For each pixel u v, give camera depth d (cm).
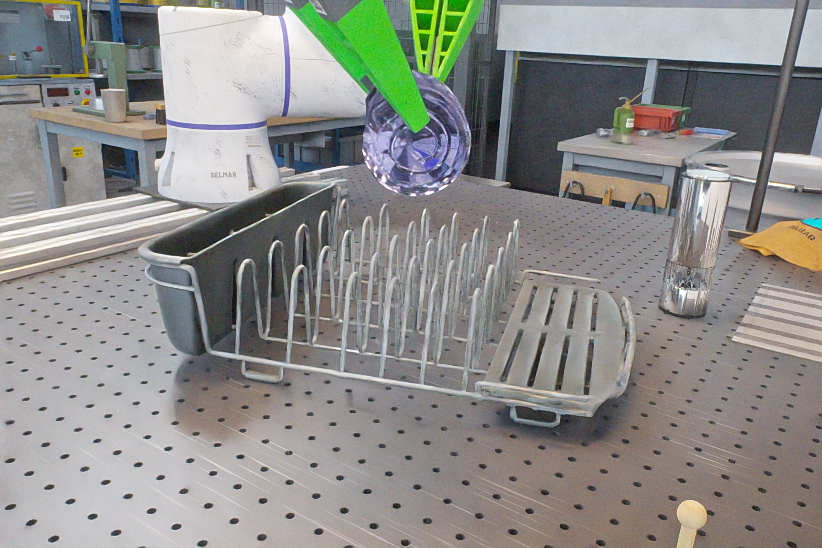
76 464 49.6
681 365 69.0
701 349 72.8
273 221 72.5
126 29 451.1
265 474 49.4
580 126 427.0
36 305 76.0
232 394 59.7
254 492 47.4
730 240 113.6
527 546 43.6
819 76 350.8
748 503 48.8
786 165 226.9
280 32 106.4
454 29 43.3
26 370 62.6
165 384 60.9
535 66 433.8
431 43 41.6
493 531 44.8
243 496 47.0
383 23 32.7
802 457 54.6
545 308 73.8
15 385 59.7
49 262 86.2
